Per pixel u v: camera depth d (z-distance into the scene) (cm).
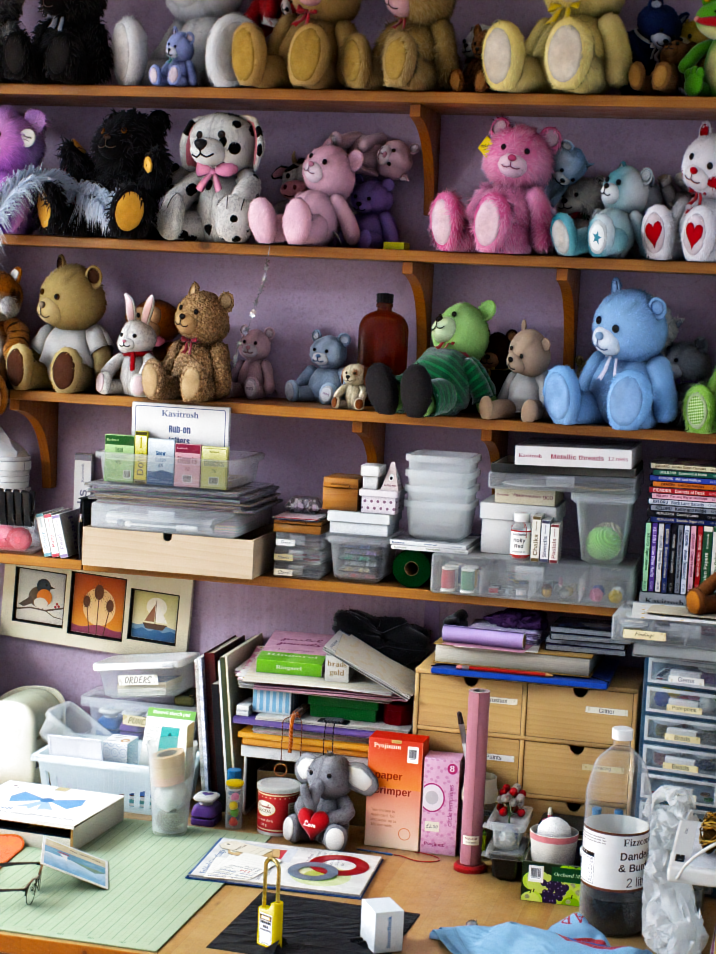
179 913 283.9
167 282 356.0
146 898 290.1
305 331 350.2
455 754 321.5
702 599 300.0
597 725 317.3
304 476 353.0
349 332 348.1
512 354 321.6
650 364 313.9
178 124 352.5
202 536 330.7
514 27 308.6
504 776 322.3
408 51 310.5
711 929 288.4
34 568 365.9
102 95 332.7
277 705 334.7
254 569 330.1
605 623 327.2
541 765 320.4
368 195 336.7
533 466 317.8
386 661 333.4
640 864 282.3
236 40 320.4
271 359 352.4
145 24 352.2
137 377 332.9
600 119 332.8
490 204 307.5
